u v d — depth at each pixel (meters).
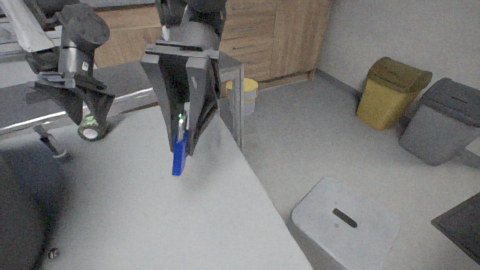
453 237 0.995
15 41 1.147
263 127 1.677
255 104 1.946
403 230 1.026
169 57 0.207
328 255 0.525
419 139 1.348
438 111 1.205
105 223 0.325
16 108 0.608
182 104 0.282
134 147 0.459
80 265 0.280
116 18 1.271
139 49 1.423
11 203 0.236
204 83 0.213
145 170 0.407
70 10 0.347
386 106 1.486
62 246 0.299
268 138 1.573
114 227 0.320
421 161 1.371
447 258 0.929
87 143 0.471
